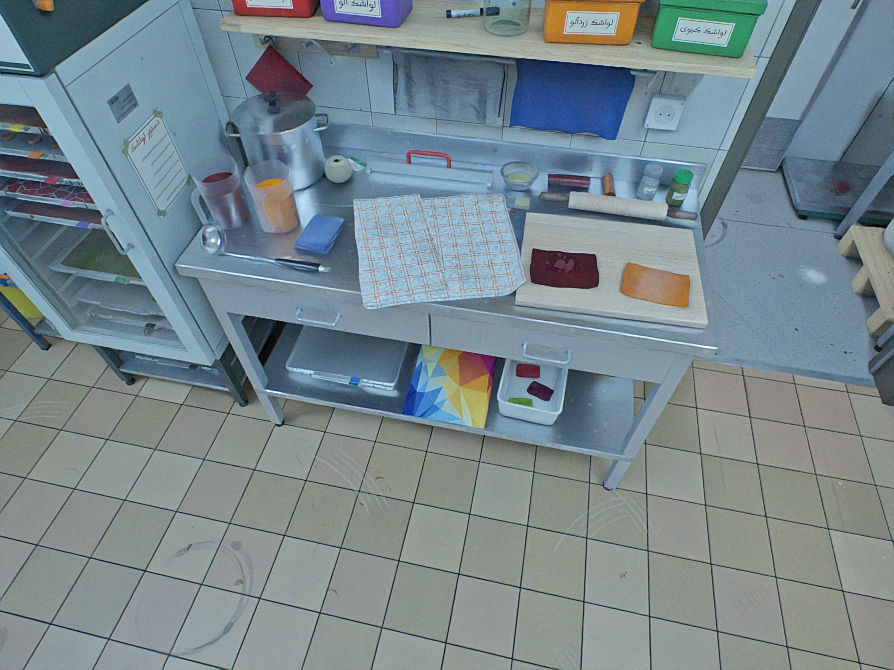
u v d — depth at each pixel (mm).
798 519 1851
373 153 1697
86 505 1892
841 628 1643
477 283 1335
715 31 1110
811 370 2237
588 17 1140
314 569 1756
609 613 1671
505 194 1564
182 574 1748
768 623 1652
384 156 1687
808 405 2134
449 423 1784
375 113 1624
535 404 1824
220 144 1672
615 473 1805
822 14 2470
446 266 1373
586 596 1702
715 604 1687
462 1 1337
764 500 1894
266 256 1405
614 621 1657
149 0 1300
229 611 1678
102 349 2014
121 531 1835
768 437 2047
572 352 1344
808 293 2511
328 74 1559
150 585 1727
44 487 1934
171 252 1525
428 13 1293
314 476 1956
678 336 1233
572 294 1286
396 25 1233
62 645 1622
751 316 2425
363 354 1934
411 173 1614
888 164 2410
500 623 1655
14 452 2020
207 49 1577
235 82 1640
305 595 1707
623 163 1559
